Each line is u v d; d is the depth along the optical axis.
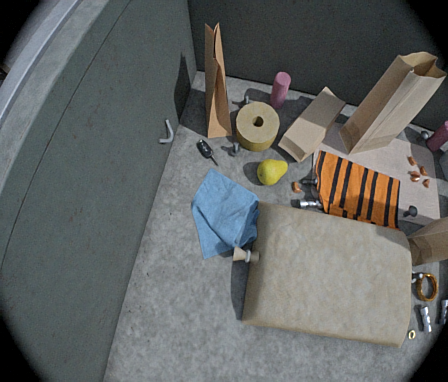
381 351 0.494
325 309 0.449
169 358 0.502
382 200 0.609
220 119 0.642
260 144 0.632
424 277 0.529
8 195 0.202
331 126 0.693
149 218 0.610
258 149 0.657
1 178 0.193
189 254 0.579
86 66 0.278
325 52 0.592
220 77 0.497
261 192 0.630
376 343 0.469
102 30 0.289
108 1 0.283
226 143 0.681
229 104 0.727
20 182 0.216
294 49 0.613
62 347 0.324
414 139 0.684
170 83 0.576
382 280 0.461
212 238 0.590
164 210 0.617
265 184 0.608
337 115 0.646
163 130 0.594
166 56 0.517
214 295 0.547
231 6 0.548
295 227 0.506
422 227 0.591
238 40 0.634
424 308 0.500
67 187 0.296
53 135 0.255
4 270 0.207
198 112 0.718
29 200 0.235
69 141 0.284
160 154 0.606
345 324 0.439
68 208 0.305
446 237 0.445
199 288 0.553
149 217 0.611
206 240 0.588
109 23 0.299
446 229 0.439
